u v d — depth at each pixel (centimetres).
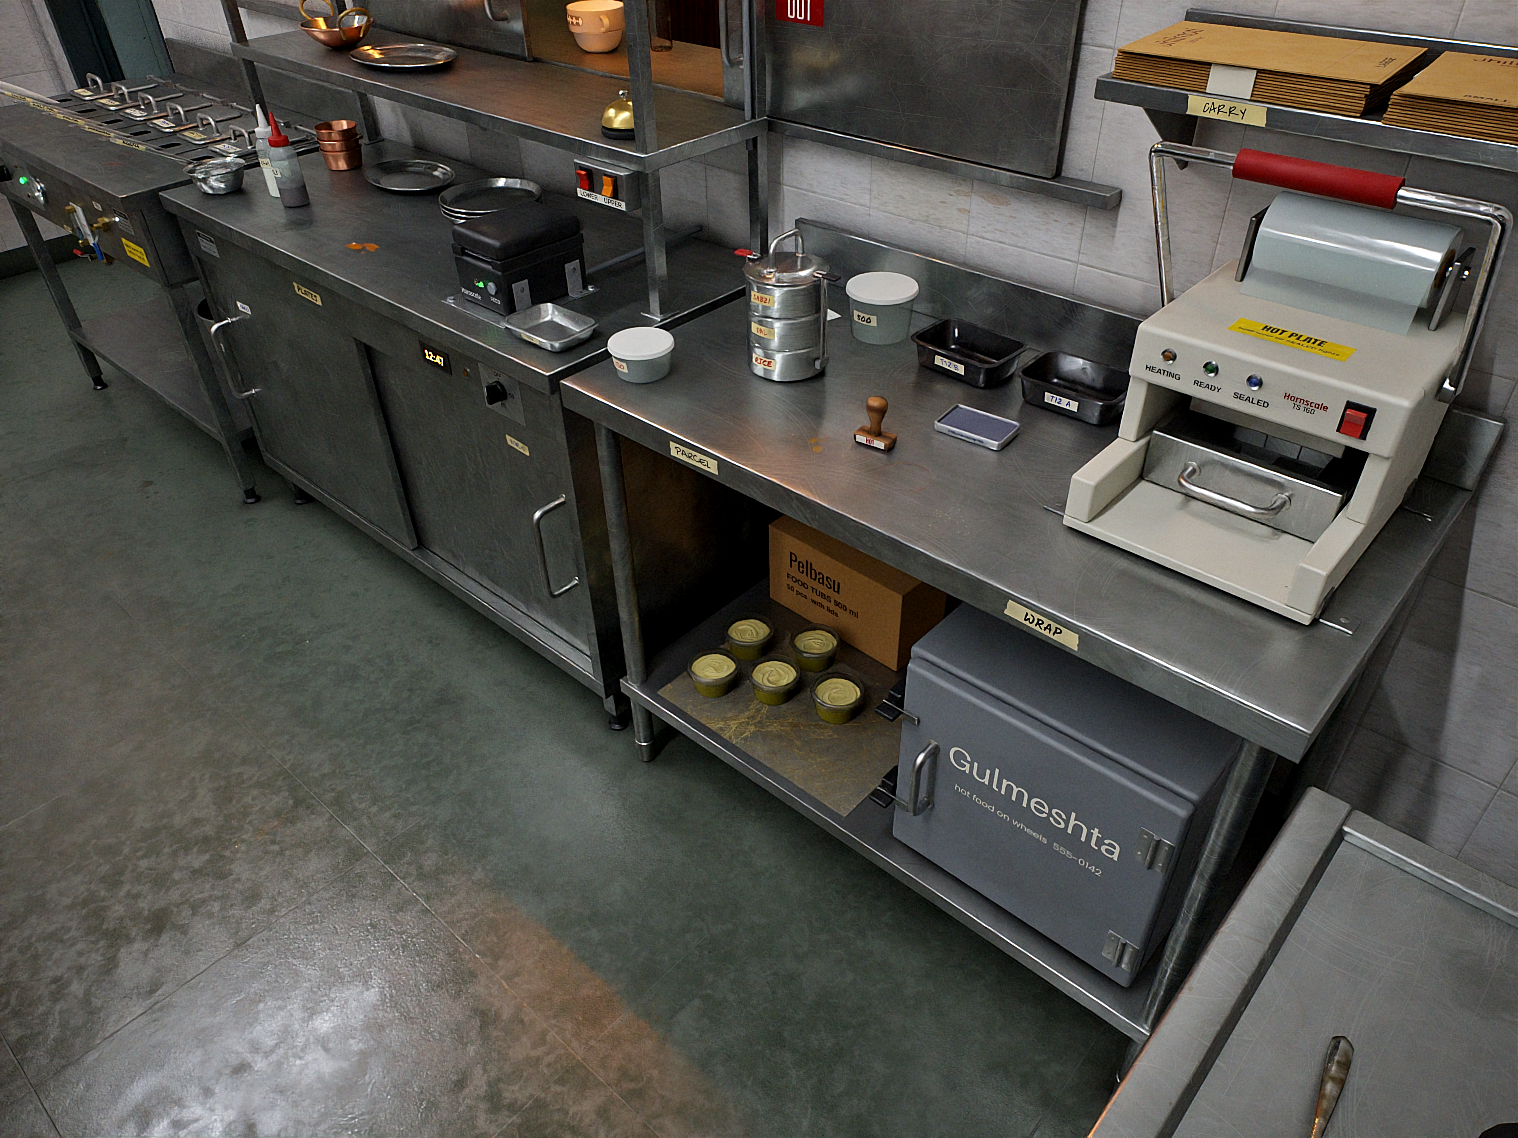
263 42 238.0
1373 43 120.0
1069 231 160.9
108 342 329.7
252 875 196.7
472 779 214.3
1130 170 150.3
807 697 199.7
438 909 190.2
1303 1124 74.4
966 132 160.7
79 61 401.3
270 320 239.2
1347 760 171.7
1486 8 115.7
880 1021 172.0
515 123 183.3
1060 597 121.0
